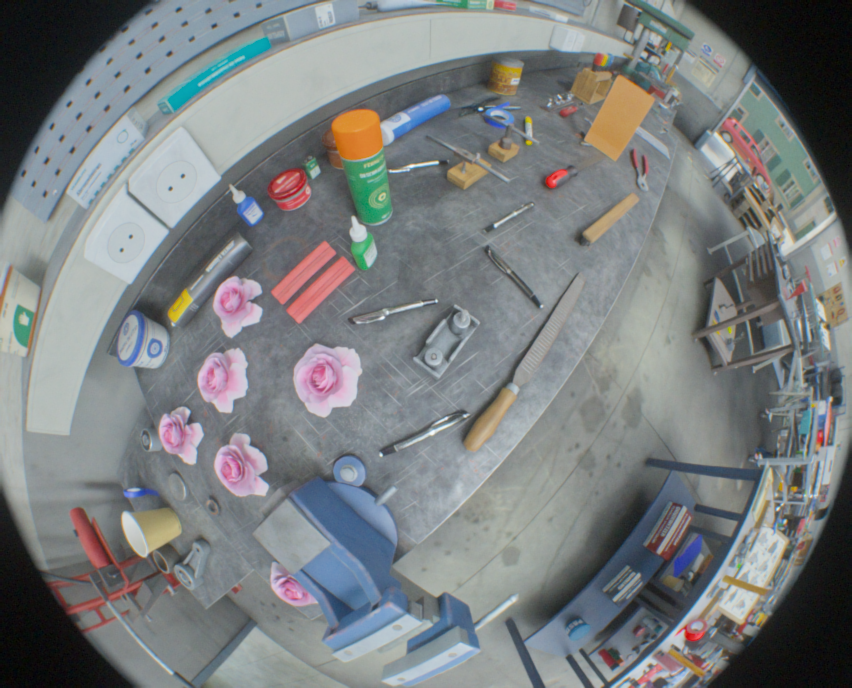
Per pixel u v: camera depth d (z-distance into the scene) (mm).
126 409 435
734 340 1057
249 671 730
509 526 1122
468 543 1107
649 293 1389
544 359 388
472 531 1121
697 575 741
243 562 394
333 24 155
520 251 428
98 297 167
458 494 348
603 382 1269
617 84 302
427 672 148
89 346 178
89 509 308
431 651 163
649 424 1210
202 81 118
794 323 412
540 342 382
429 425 370
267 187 450
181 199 185
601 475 1161
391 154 483
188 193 188
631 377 1279
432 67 450
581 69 721
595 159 486
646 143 555
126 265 168
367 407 375
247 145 233
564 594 998
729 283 1447
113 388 368
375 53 225
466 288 413
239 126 201
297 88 211
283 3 112
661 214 1566
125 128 81
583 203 459
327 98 256
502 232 436
